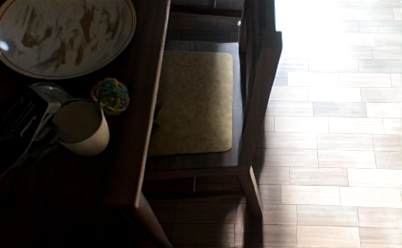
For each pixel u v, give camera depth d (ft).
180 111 3.744
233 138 3.635
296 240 4.685
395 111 5.502
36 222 4.770
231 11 5.370
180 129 3.657
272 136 5.303
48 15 2.913
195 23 6.186
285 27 6.173
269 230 4.733
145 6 3.000
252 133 3.012
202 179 5.014
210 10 5.373
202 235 4.700
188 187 4.234
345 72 5.794
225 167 3.515
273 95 5.601
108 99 2.413
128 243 4.658
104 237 4.689
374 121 5.426
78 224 4.757
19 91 1.886
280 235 4.709
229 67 3.984
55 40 2.813
